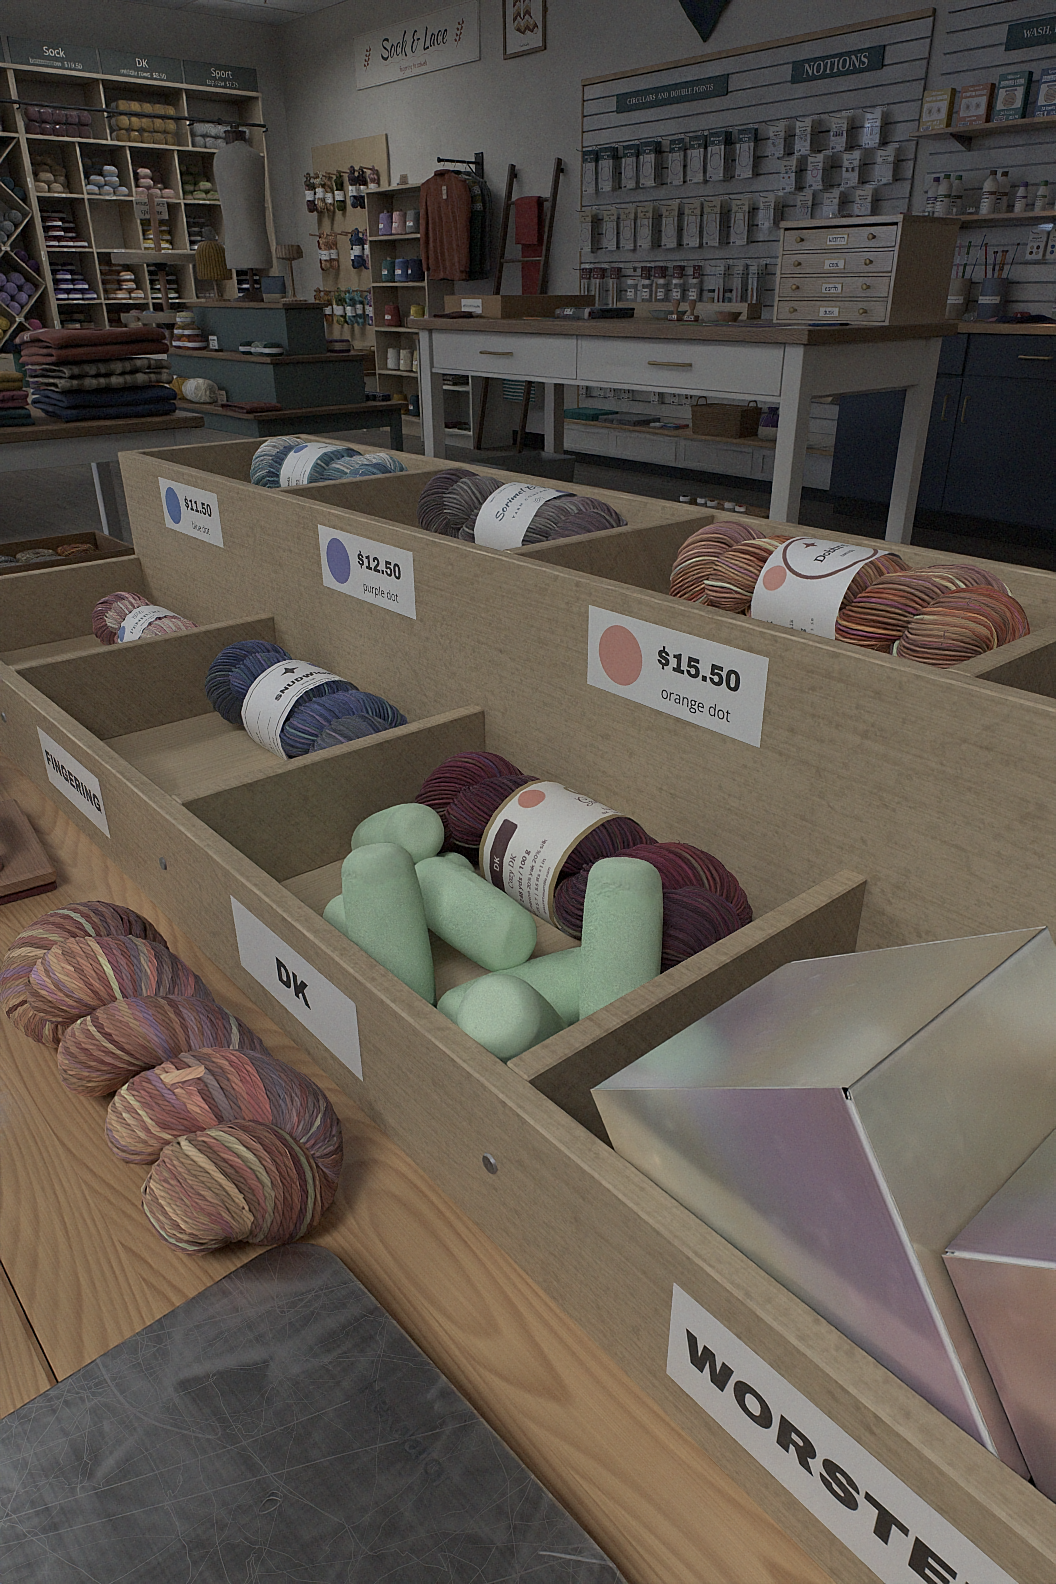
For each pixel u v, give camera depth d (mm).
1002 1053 275
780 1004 332
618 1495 301
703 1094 281
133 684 793
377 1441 297
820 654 454
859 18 4725
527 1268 365
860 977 326
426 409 3989
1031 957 293
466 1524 277
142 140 7475
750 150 5241
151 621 901
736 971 419
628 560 678
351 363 5316
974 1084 266
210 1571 267
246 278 8384
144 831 564
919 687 422
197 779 729
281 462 1009
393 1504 282
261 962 481
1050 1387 229
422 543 660
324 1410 306
